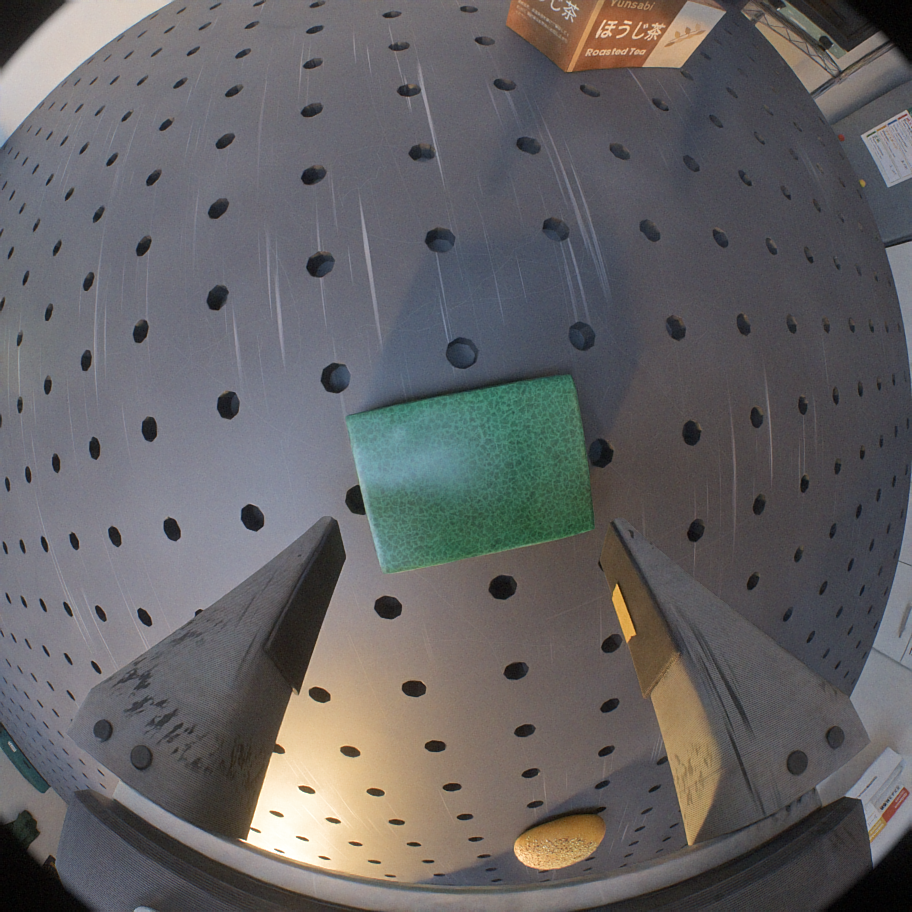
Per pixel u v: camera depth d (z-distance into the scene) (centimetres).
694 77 13.0
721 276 14.4
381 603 15.9
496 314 14.0
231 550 14.2
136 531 13.7
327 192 13.0
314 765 15.6
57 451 12.9
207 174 12.3
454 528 12.3
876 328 15.7
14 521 12.8
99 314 12.5
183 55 10.3
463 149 13.2
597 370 14.5
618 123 13.3
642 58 11.8
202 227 12.7
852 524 17.0
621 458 14.9
